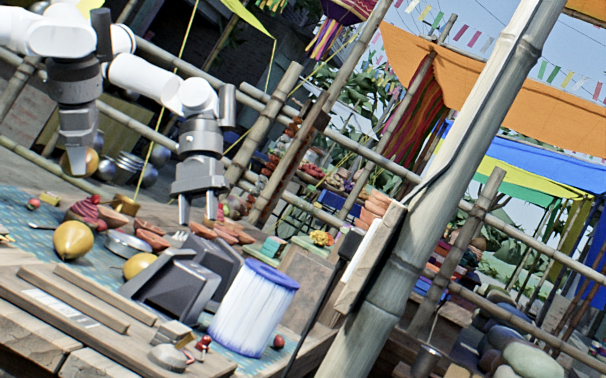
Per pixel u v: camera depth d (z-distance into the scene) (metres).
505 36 1.147
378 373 4.151
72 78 1.611
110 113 5.054
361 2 3.356
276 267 2.247
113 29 1.984
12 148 5.008
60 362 1.141
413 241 1.094
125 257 1.788
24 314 1.181
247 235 2.847
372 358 1.083
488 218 5.007
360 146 5.062
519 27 1.146
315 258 2.128
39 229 1.662
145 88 1.936
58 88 1.614
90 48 1.595
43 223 1.723
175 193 1.851
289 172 3.976
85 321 1.219
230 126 1.915
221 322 1.554
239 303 1.554
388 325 1.087
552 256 4.986
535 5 1.143
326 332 2.151
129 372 1.176
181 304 1.474
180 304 1.474
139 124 5.055
